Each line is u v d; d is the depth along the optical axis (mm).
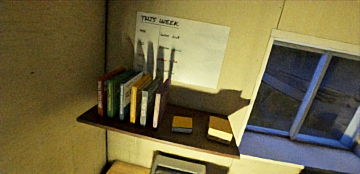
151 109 564
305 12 574
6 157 346
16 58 339
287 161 734
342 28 573
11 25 318
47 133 455
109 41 690
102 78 490
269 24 601
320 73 791
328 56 763
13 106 348
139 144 829
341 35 580
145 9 636
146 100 488
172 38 653
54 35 429
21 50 347
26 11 343
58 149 508
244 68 656
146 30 656
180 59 673
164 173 708
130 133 484
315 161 761
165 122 577
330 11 563
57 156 508
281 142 886
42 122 433
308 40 596
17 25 330
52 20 414
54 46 435
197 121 625
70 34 486
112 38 685
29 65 372
